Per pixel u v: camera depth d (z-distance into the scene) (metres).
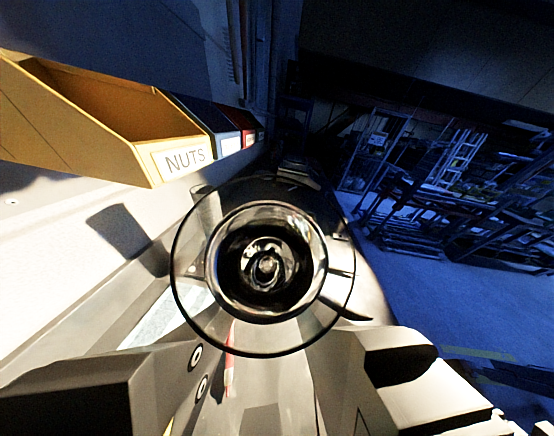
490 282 1.781
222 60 0.447
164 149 0.119
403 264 1.754
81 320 0.208
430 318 1.245
